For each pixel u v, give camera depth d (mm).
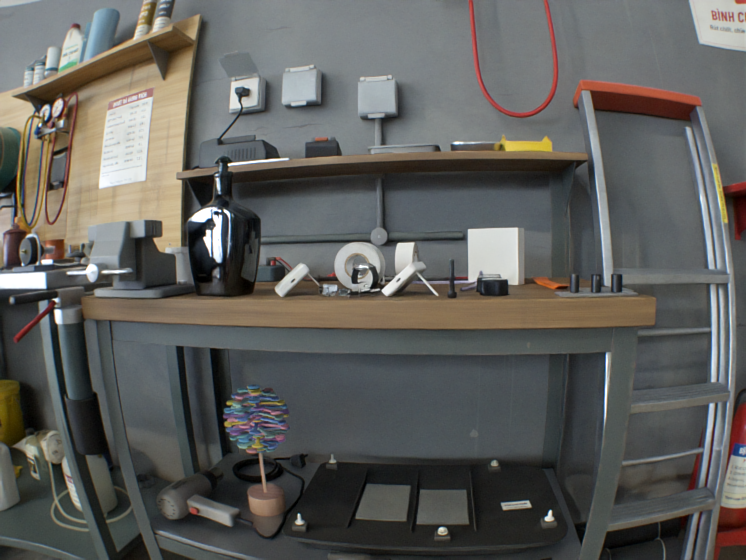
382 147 1011
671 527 996
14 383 1341
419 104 1142
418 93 1140
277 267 1068
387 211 1172
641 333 955
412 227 1166
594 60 1067
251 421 890
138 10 1244
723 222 891
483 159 951
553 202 1072
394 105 1121
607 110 1074
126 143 1226
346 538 772
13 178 1279
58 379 720
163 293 696
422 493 941
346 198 1184
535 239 1126
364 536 780
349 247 813
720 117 1017
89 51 1107
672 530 991
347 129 1172
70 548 788
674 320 1085
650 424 1110
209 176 1051
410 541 762
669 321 1087
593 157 960
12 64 1353
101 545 744
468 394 1174
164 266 767
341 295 704
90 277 615
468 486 973
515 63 1100
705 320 1070
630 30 1040
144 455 1338
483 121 1123
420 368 1187
